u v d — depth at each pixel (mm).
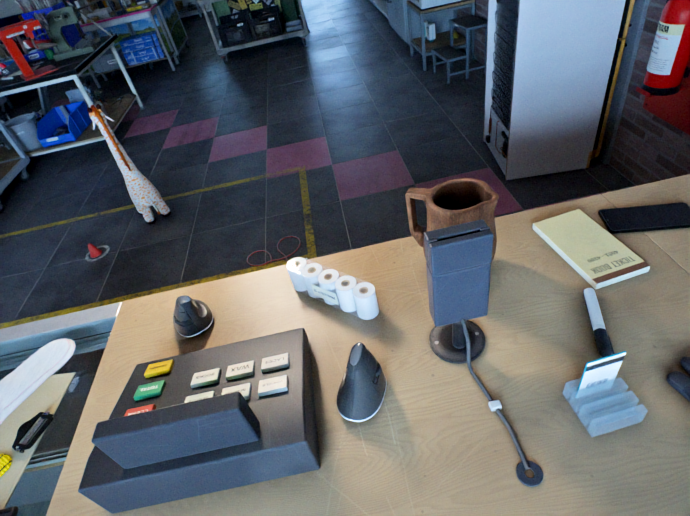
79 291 2552
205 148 3781
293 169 3217
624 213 856
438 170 2868
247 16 5903
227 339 796
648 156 2259
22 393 774
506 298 756
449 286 586
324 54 5273
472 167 2825
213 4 5861
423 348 708
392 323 758
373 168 3031
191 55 6402
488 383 642
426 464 571
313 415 627
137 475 538
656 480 510
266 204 2918
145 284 2494
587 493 513
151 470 539
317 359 728
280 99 4368
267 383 615
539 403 606
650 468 521
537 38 2110
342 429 627
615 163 2535
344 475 578
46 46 3509
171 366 704
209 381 647
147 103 5032
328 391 678
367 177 2955
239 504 573
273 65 5294
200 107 4605
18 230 3253
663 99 2052
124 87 5730
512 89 2288
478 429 593
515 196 2517
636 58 2189
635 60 2196
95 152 4166
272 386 608
